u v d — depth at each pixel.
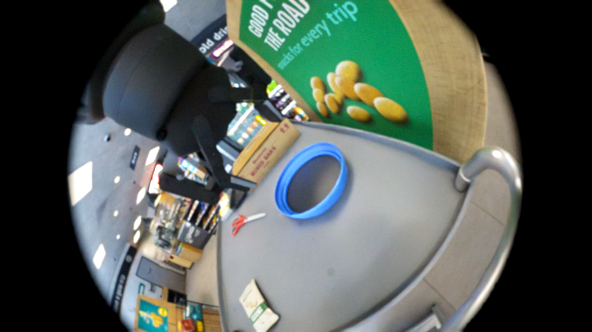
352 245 0.168
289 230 0.270
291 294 0.174
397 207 0.151
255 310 0.170
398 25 0.061
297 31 0.179
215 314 0.998
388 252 0.127
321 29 0.147
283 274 0.211
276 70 0.405
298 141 0.471
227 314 0.211
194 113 0.075
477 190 0.322
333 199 0.223
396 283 0.095
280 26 0.182
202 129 0.078
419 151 0.145
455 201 0.087
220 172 0.108
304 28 0.163
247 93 0.103
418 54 0.078
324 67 0.252
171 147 0.068
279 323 0.141
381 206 0.170
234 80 1.287
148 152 2.311
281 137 0.466
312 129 0.451
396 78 0.145
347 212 0.206
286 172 0.364
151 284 1.738
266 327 0.138
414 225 0.120
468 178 0.065
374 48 0.124
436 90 0.097
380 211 0.167
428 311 0.218
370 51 0.135
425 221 0.111
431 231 0.099
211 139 0.089
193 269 3.007
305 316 0.132
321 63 0.244
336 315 0.111
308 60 0.260
